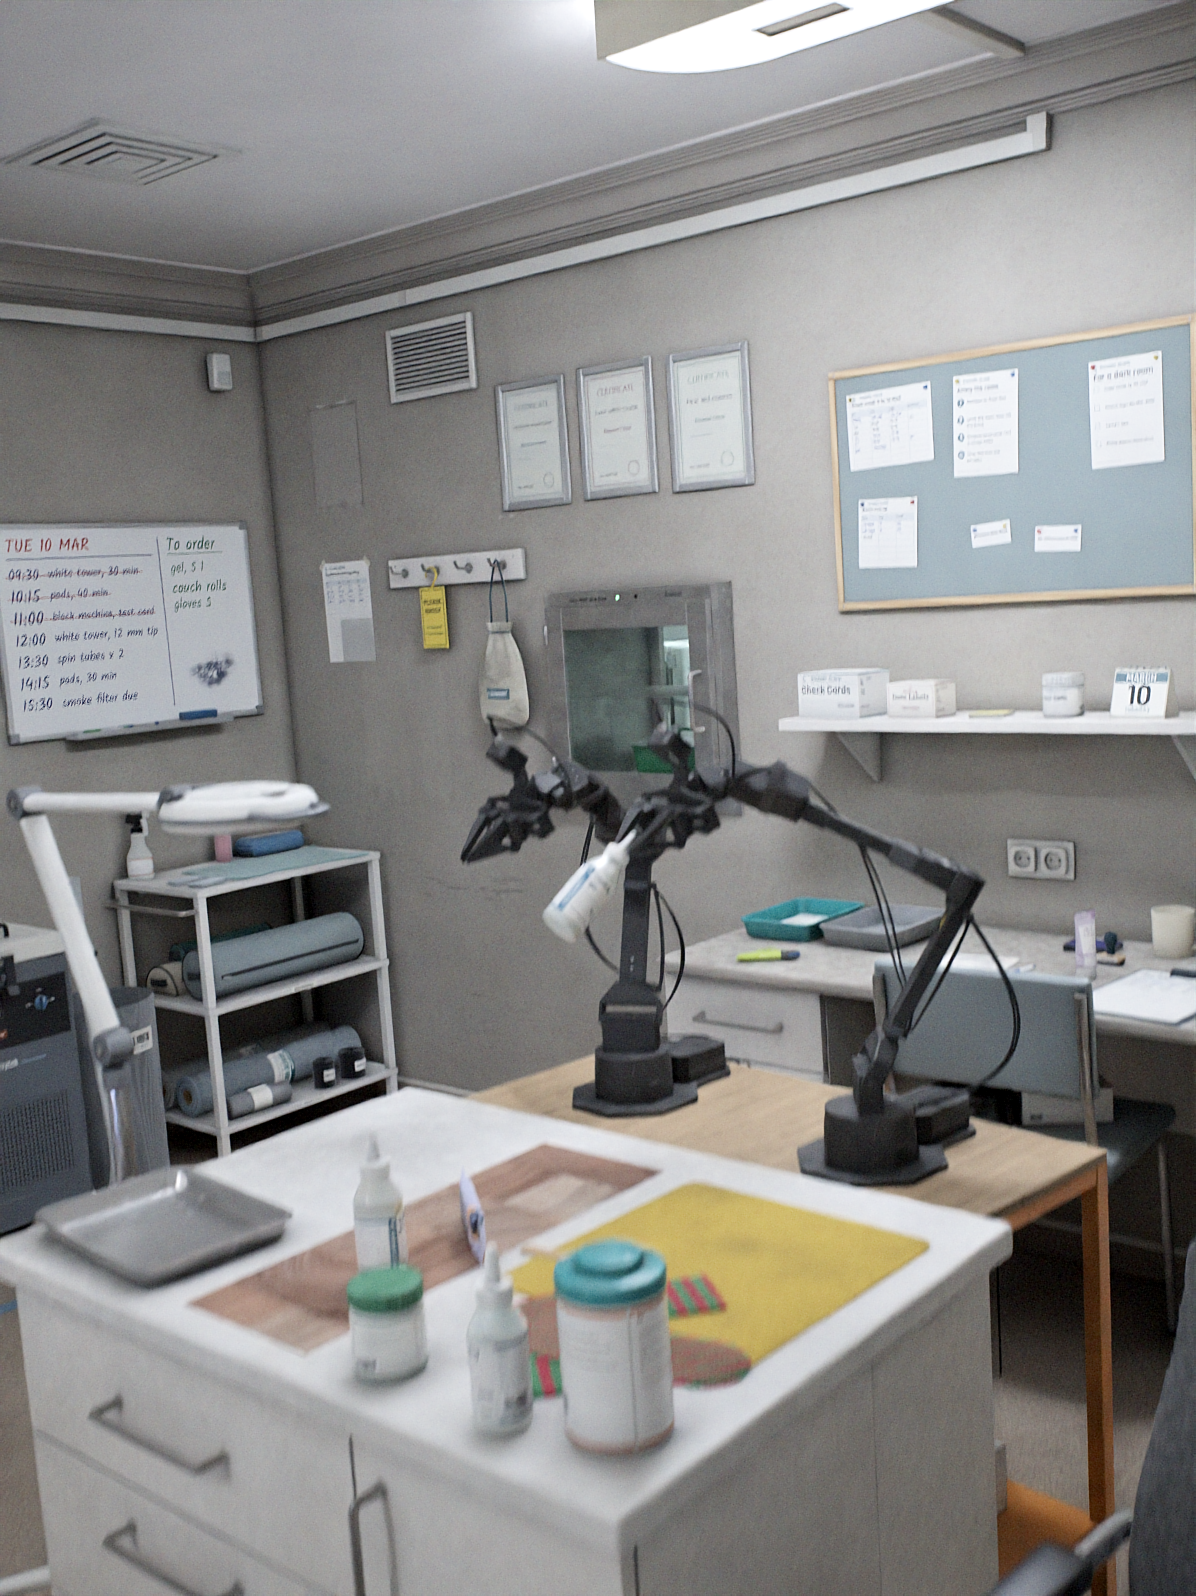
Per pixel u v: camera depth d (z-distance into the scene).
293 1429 1.586
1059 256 3.220
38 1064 3.854
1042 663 3.368
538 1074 2.758
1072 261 3.204
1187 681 3.174
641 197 3.842
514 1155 2.102
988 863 3.517
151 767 4.654
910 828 3.633
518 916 4.498
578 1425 1.363
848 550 3.622
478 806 4.540
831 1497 1.550
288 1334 1.624
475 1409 1.410
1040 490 3.305
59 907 2.395
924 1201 2.093
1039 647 3.367
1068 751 3.358
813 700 3.552
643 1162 2.049
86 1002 2.370
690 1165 2.028
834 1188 1.920
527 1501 1.332
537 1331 1.583
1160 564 3.164
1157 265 3.096
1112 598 3.249
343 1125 2.273
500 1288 1.396
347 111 3.261
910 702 3.395
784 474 3.717
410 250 4.351
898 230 3.441
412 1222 1.897
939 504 3.458
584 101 3.297
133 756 4.607
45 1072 3.869
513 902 4.503
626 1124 2.470
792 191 3.574
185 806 2.007
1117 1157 2.831
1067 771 3.366
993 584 3.403
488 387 4.285
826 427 3.626
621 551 4.067
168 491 4.662
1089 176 3.157
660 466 3.948
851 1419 1.573
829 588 3.682
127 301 4.522
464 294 4.294
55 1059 3.889
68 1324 1.855
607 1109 2.520
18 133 3.264
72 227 4.064
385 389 4.545
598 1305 1.333
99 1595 1.901
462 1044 4.729
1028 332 3.284
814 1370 1.486
